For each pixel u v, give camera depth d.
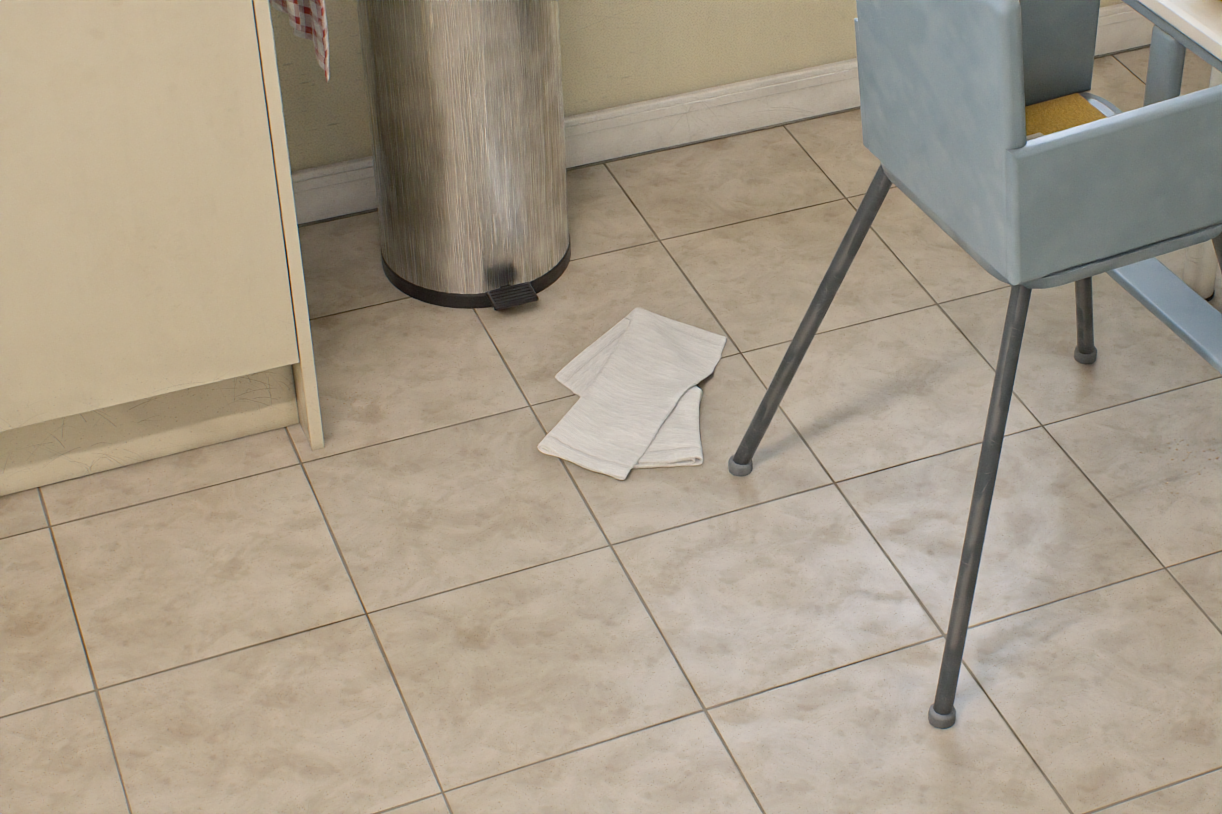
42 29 2.727
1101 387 3.377
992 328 3.493
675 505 3.132
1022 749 2.777
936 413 3.315
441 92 3.293
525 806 2.684
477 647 2.898
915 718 2.814
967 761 2.758
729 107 3.910
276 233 3.003
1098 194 2.607
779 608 2.969
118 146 2.845
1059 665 2.896
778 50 3.910
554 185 3.488
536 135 3.397
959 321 3.506
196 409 3.173
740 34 3.859
